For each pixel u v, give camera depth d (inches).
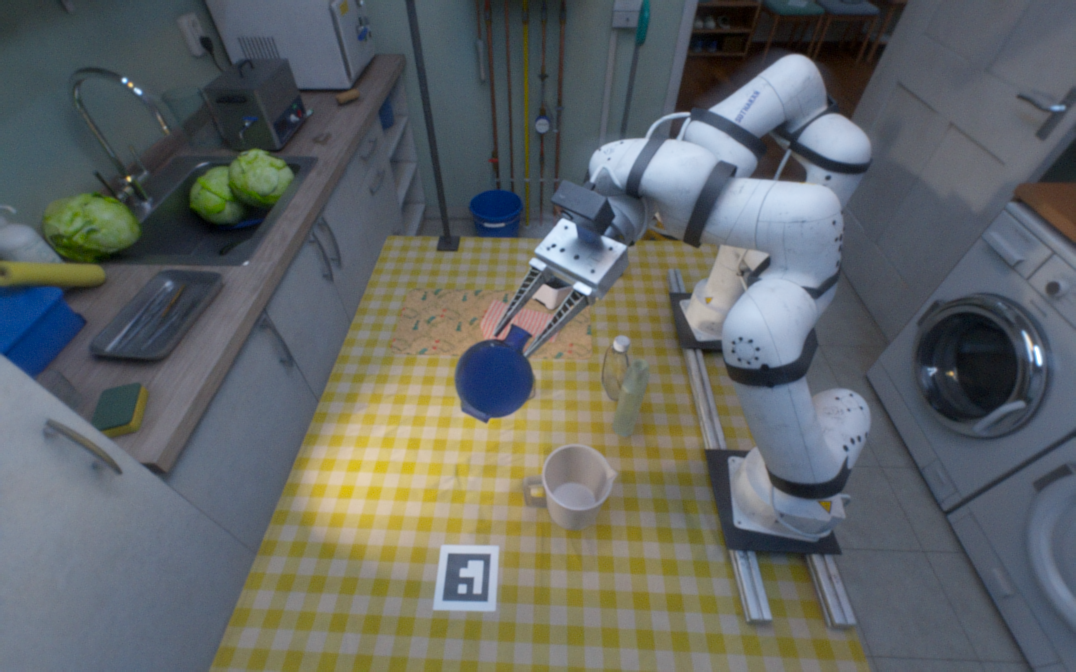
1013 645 54.43
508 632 28.11
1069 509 48.13
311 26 68.68
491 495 33.80
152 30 59.88
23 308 37.35
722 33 188.65
